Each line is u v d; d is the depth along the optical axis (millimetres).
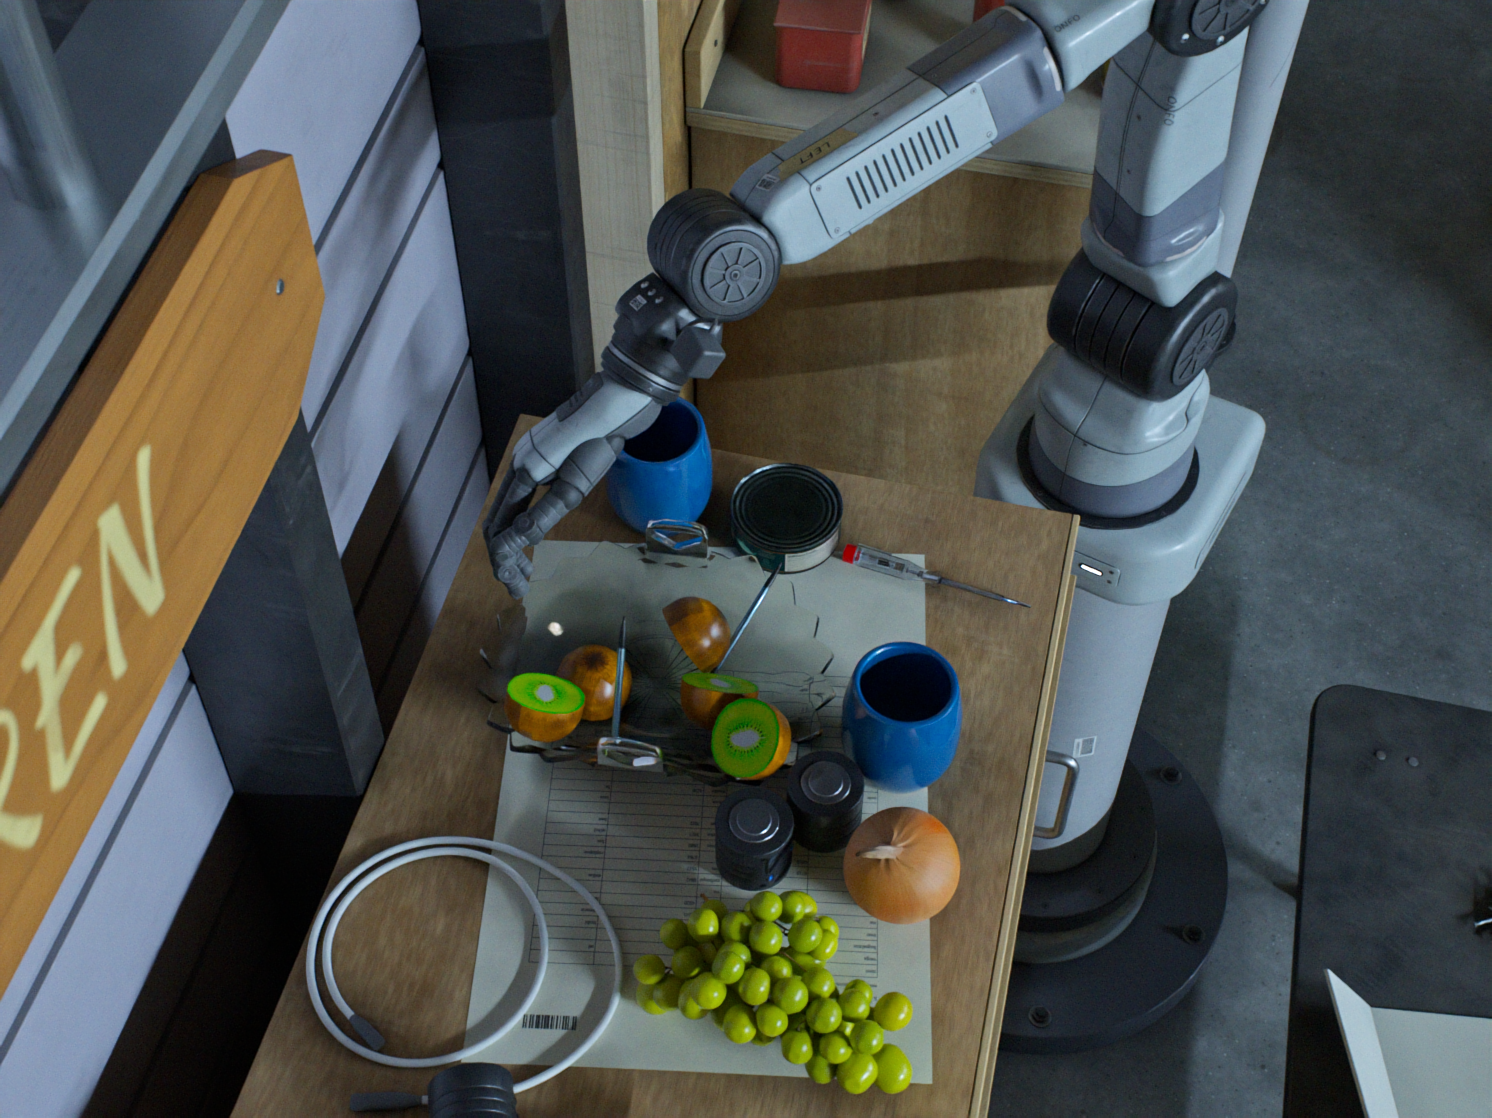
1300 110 3368
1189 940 2412
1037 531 1567
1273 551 2821
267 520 1191
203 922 1464
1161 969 2391
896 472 2423
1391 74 3418
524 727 1400
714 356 1289
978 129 1377
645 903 1375
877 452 2403
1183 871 2469
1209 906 2441
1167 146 1501
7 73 701
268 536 1204
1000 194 2056
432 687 1482
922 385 2296
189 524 1011
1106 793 2264
